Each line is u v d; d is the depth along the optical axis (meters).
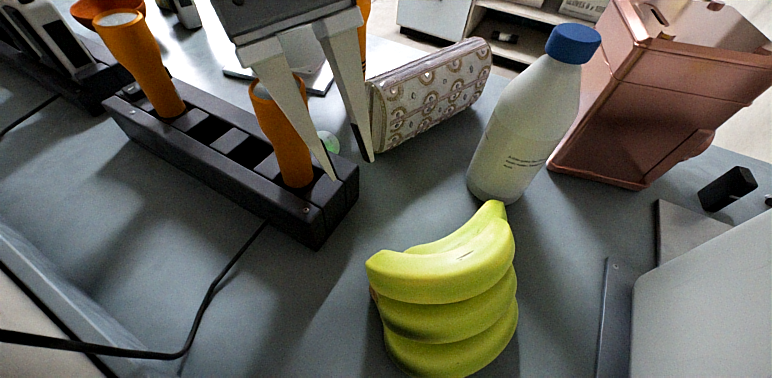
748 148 0.770
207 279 0.308
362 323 0.288
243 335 0.277
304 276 0.314
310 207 0.291
